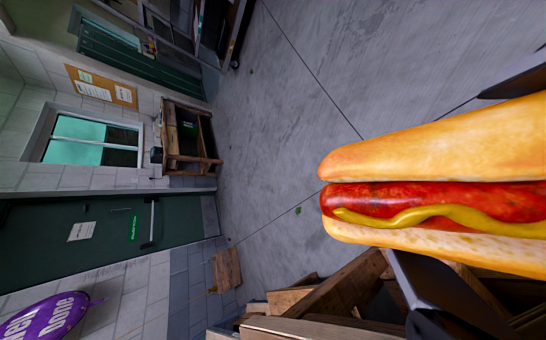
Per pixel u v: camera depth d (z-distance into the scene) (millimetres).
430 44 789
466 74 705
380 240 71
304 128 1353
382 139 70
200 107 3332
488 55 676
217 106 3203
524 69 53
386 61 910
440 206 55
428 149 56
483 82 675
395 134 70
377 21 962
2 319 1493
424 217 56
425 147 57
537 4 629
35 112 2312
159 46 3639
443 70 751
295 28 1480
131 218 2306
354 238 76
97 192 2184
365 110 976
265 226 1781
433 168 54
